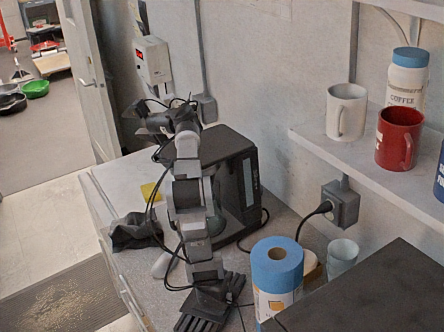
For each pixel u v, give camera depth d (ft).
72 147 12.158
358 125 2.735
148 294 3.880
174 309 3.730
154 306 3.759
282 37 4.017
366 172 2.498
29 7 22.403
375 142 2.523
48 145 12.309
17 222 9.262
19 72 16.934
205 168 3.832
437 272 2.798
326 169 4.152
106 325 6.910
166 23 6.239
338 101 2.650
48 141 12.521
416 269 2.835
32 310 7.122
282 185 4.973
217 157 3.914
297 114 4.246
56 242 8.698
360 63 3.300
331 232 4.448
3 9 21.610
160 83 6.651
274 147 4.833
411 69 2.466
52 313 7.075
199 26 5.239
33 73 17.912
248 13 4.351
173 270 4.144
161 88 7.364
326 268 3.715
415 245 3.453
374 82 3.247
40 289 7.554
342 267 3.562
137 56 6.654
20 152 12.006
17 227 9.111
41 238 8.802
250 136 5.219
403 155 2.408
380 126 2.418
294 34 3.853
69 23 8.120
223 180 4.421
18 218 9.387
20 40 22.849
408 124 2.554
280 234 4.563
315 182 4.386
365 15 3.083
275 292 3.019
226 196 4.505
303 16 3.663
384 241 3.775
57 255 8.362
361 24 3.147
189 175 2.825
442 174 2.152
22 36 22.826
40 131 13.109
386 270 2.845
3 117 14.149
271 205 4.990
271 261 3.008
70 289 7.574
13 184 10.586
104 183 5.842
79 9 6.975
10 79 17.302
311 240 4.467
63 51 18.839
